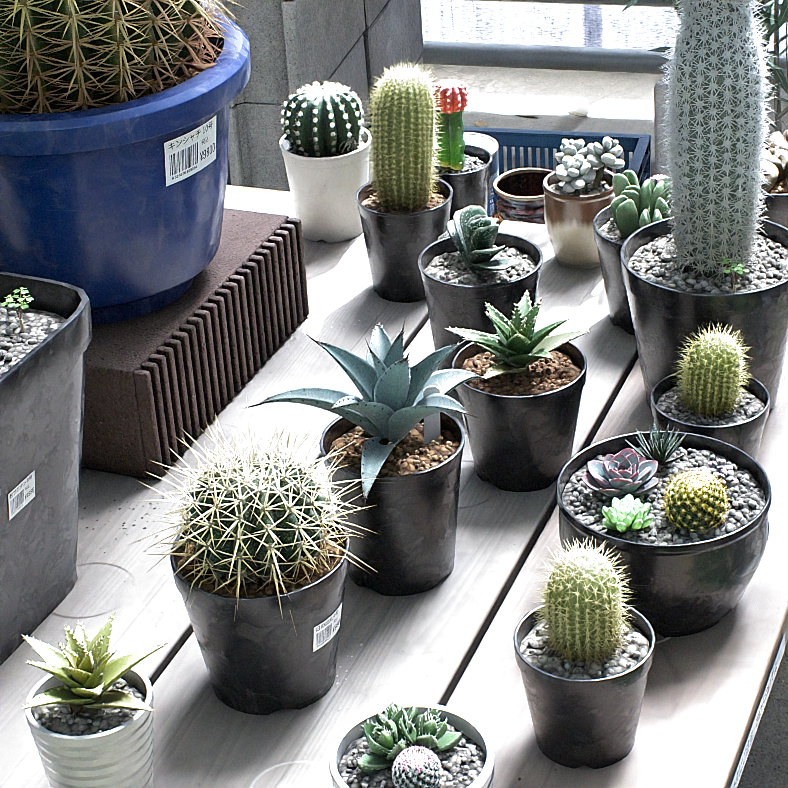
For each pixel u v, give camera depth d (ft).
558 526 5.099
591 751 4.269
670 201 5.258
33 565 4.751
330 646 4.502
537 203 7.556
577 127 13.961
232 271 5.712
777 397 5.584
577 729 4.230
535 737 4.402
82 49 5.003
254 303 5.803
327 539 4.398
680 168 5.174
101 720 4.152
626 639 4.279
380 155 6.018
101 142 5.005
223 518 4.313
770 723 6.681
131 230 5.239
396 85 5.915
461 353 5.272
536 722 4.307
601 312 6.070
